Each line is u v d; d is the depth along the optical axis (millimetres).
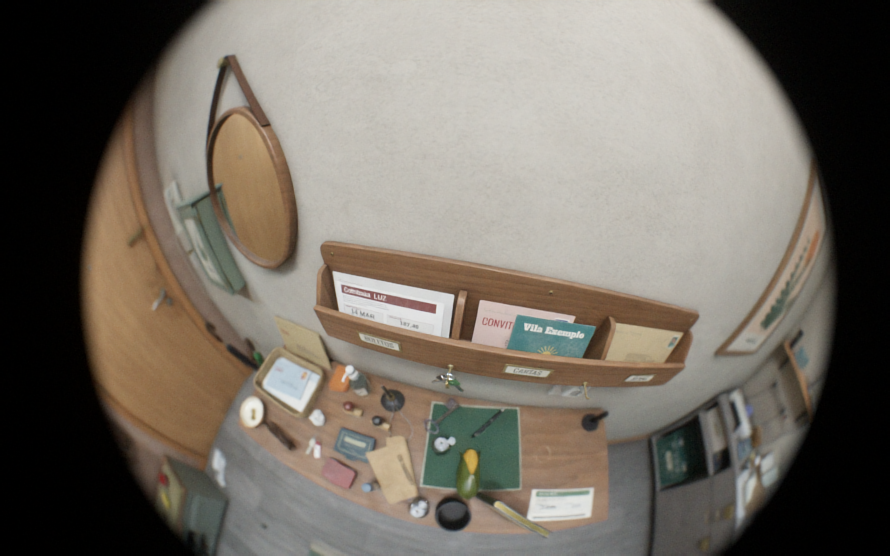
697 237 190
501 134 193
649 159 161
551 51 119
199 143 188
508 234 269
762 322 191
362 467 412
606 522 568
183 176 247
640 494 650
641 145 155
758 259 140
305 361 589
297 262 378
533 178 217
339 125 202
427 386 625
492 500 269
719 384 456
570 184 211
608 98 135
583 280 289
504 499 377
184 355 538
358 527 588
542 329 333
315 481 340
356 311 375
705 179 138
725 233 162
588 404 573
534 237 264
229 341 962
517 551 533
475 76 155
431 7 97
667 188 172
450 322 357
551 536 586
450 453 479
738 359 327
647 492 640
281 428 426
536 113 170
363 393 564
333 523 561
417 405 587
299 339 587
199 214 272
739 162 87
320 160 235
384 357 551
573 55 115
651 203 192
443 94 172
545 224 250
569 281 290
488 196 242
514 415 577
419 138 209
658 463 736
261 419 403
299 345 605
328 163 238
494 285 310
